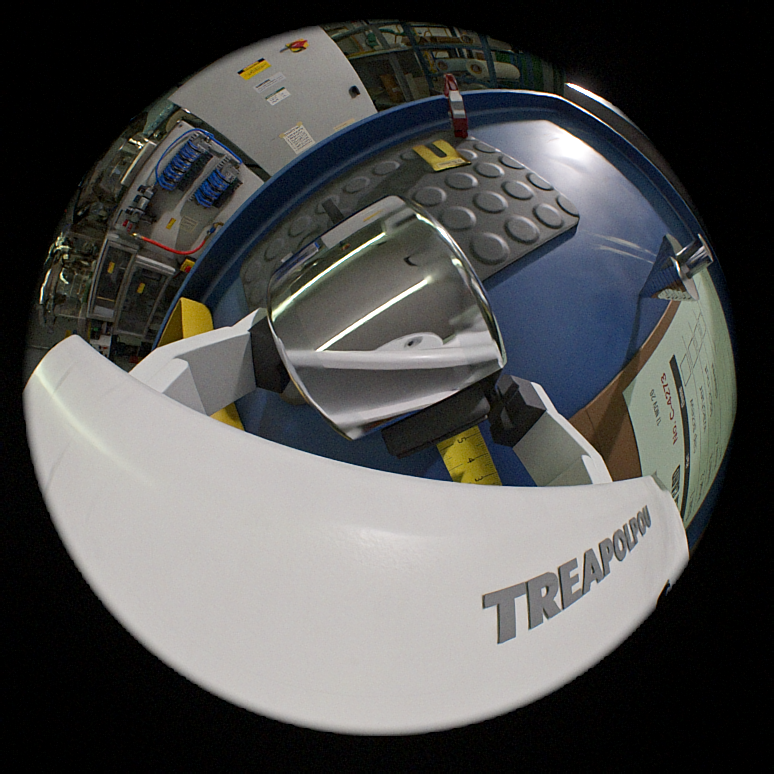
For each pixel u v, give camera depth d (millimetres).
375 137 112
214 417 119
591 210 69
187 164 307
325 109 411
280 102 291
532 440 56
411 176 107
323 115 441
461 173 97
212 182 484
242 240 151
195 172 370
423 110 90
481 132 93
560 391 82
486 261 92
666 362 50
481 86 423
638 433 59
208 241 733
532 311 87
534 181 81
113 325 539
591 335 76
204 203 536
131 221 289
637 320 63
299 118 413
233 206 663
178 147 214
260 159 526
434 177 102
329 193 127
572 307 80
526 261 88
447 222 99
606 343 72
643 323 61
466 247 96
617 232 63
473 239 95
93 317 401
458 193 97
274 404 131
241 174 540
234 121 275
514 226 87
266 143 464
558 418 50
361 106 444
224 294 161
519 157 85
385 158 115
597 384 74
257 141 432
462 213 97
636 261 59
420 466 101
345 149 116
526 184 83
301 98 311
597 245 71
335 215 112
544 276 85
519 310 90
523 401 54
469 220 95
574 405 78
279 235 139
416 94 727
